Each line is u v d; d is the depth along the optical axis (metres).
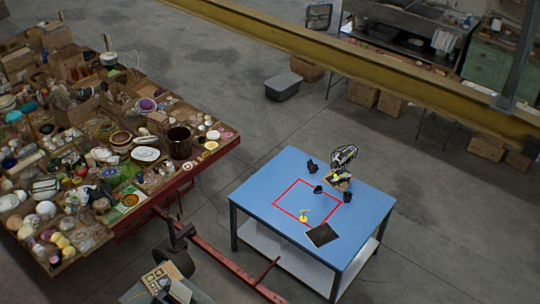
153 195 3.919
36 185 3.894
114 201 3.780
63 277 4.123
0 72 5.199
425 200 4.975
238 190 3.928
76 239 3.522
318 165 4.203
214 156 4.391
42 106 4.891
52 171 4.117
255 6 9.290
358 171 5.336
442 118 6.217
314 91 6.730
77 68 5.499
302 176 4.081
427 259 4.348
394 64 2.112
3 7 7.164
